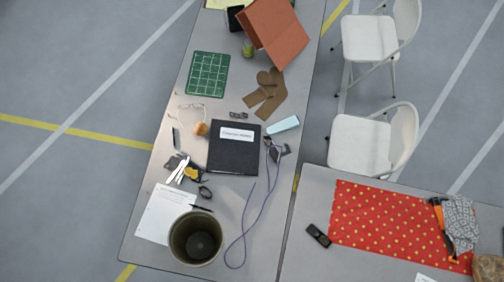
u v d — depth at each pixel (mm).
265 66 2373
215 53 2391
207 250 1952
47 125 2983
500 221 2073
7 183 2806
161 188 2070
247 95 2293
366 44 2827
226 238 1988
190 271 1923
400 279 1946
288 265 1951
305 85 2335
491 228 2057
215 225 1860
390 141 2386
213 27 2465
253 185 2096
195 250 1949
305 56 2410
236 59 2384
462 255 1999
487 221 2070
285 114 2259
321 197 2085
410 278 1949
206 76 2330
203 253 1946
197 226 1942
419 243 2014
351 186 2113
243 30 2454
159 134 2184
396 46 2823
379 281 1939
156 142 2166
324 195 2090
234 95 2292
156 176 2094
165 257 1943
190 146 2165
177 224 1831
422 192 2116
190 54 2385
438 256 1993
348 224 2036
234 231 2002
